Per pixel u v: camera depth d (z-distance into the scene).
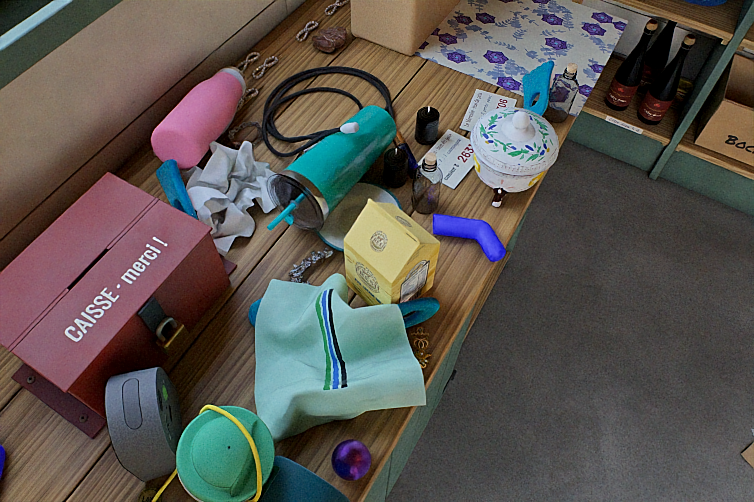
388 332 0.650
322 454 0.619
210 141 0.774
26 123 0.673
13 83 0.634
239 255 0.759
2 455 0.594
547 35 1.029
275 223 0.706
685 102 1.946
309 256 0.759
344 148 0.743
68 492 0.591
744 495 1.431
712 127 1.777
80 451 0.615
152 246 0.615
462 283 0.740
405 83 0.951
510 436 1.517
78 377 0.533
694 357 1.646
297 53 0.990
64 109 0.714
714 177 1.908
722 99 1.691
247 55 0.986
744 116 1.687
